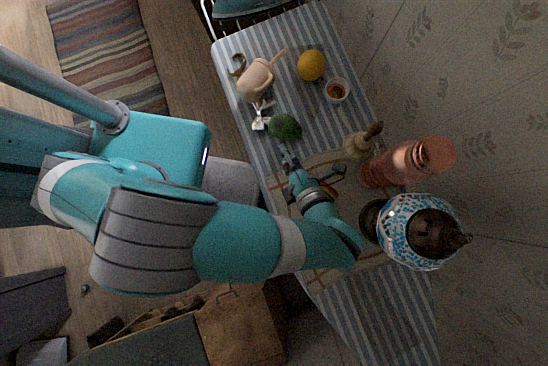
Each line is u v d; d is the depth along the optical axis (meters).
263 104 0.597
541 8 0.273
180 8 1.632
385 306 0.541
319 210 0.365
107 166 0.311
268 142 0.602
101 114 0.498
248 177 1.222
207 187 1.233
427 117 0.524
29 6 1.731
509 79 0.334
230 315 0.965
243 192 1.216
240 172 1.228
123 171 0.424
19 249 1.543
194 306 1.116
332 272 0.557
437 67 0.447
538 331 0.448
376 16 0.564
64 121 1.612
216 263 0.179
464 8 0.358
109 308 1.456
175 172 0.532
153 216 0.153
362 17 0.621
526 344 0.490
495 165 0.405
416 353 0.526
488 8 0.326
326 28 0.622
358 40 0.682
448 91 0.443
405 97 0.572
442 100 0.465
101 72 1.623
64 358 1.402
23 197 0.445
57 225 0.546
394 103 0.625
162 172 0.532
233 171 1.231
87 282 1.481
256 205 1.218
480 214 0.479
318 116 0.599
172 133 0.542
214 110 1.535
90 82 1.622
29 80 0.360
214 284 1.421
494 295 0.528
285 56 0.623
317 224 0.291
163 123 0.546
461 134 0.451
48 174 0.278
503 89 0.347
